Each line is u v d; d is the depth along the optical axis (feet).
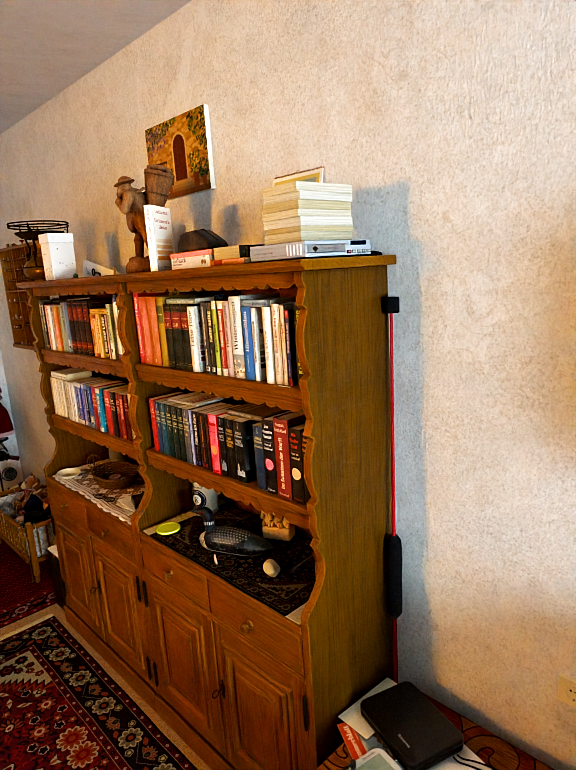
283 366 4.508
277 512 4.865
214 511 6.795
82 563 8.078
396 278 4.697
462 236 4.196
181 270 4.937
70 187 8.820
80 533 7.942
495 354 4.185
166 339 5.749
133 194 5.705
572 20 3.410
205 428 5.513
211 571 5.491
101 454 9.159
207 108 6.016
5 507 11.455
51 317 7.881
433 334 4.540
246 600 5.058
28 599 9.793
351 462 4.661
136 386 6.276
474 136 3.985
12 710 7.244
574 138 3.525
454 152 4.116
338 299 4.326
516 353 4.066
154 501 6.604
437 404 4.640
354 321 4.494
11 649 8.468
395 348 4.842
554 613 4.239
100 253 8.508
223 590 5.341
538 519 4.187
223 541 5.778
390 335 4.738
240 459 5.182
